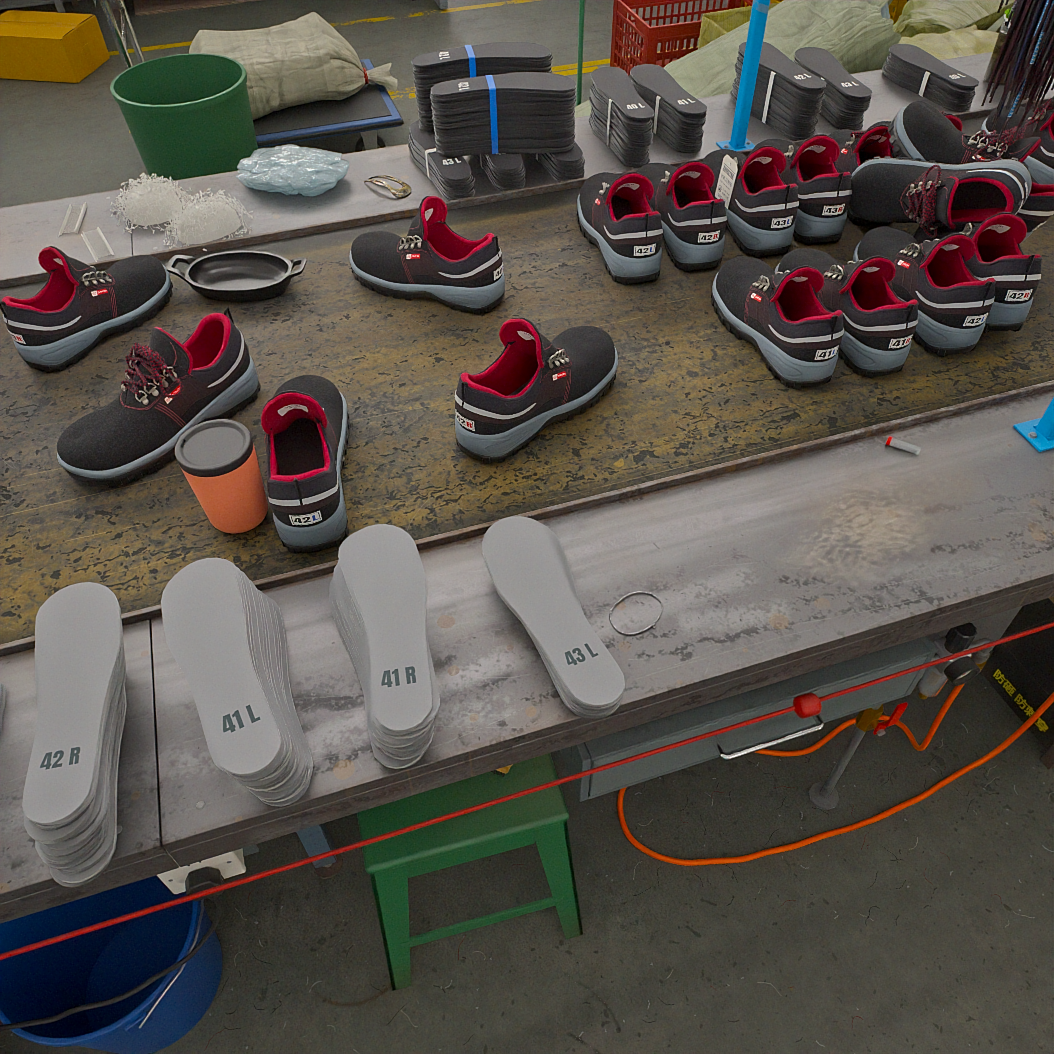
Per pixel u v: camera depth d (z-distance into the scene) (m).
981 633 1.452
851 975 1.451
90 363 1.363
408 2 4.607
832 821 1.626
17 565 1.091
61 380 1.335
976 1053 1.374
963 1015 1.410
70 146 3.529
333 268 1.535
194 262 1.488
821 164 1.607
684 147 1.805
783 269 1.419
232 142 2.764
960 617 1.068
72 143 3.547
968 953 1.471
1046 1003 1.420
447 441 1.233
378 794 0.919
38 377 1.341
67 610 0.915
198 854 0.889
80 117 3.711
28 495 1.172
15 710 0.954
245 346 1.249
